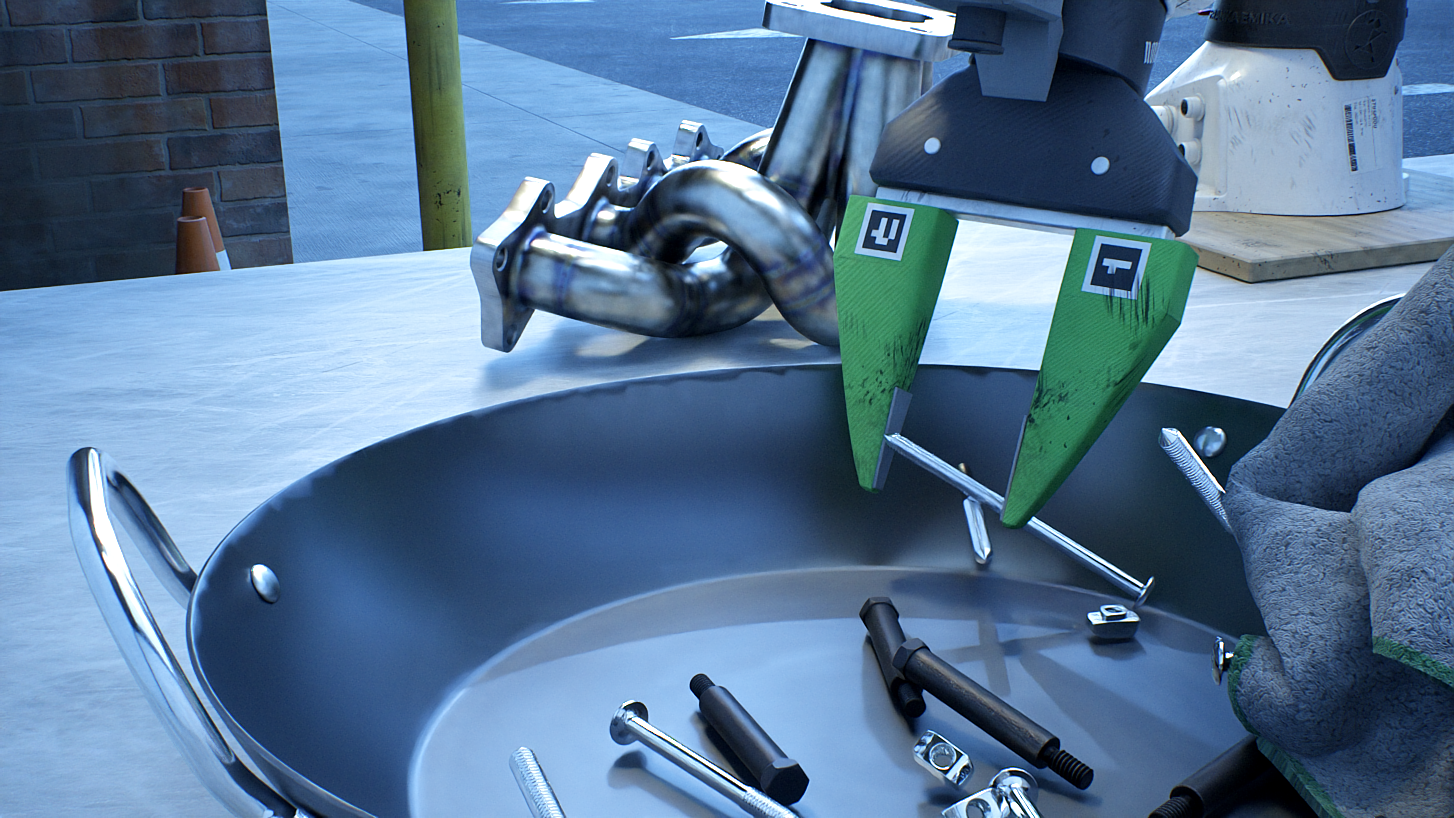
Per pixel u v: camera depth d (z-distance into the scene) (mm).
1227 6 1066
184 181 3403
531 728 445
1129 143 502
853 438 545
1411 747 392
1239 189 1066
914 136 544
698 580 544
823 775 418
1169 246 494
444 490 513
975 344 829
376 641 458
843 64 818
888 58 809
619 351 834
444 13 3495
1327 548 407
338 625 449
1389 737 396
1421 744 391
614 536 543
